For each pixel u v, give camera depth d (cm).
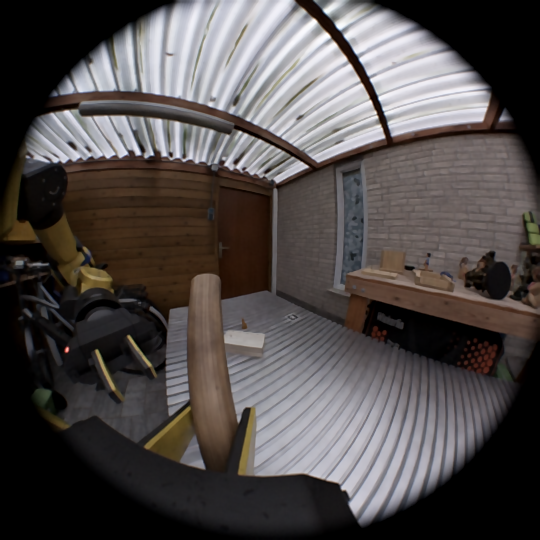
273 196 219.8
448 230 52.3
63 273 11.9
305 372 32.9
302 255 187.4
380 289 50.0
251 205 204.9
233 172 170.6
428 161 52.2
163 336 75.4
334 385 27.0
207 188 157.4
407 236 81.0
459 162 31.9
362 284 57.4
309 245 175.0
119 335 8.7
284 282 225.4
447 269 55.0
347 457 8.5
